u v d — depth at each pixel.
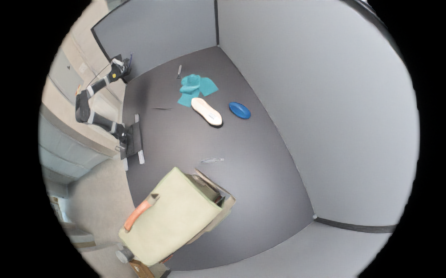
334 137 0.302
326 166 0.368
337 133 0.286
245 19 0.434
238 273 0.300
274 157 0.602
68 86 0.326
